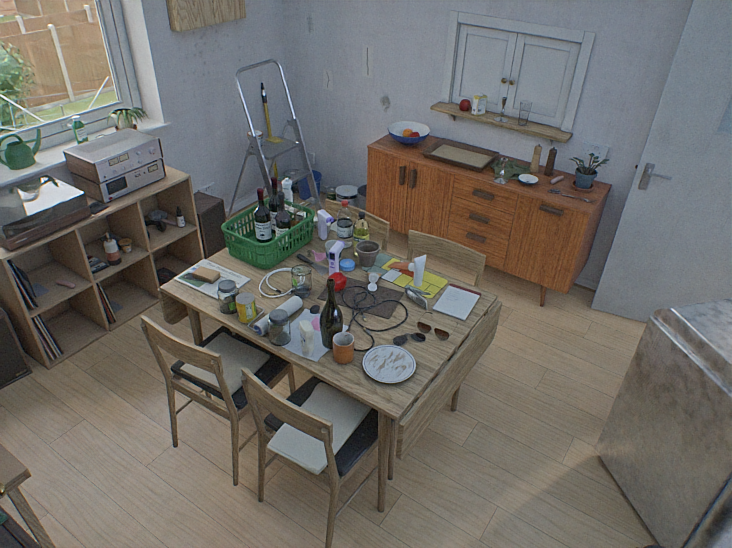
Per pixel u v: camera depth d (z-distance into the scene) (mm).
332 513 2154
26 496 2455
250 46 4049
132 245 3413
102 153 3033
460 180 3476
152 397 2931
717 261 3144
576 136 3388
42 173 3112
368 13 3796
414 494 2517
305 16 4098
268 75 4302
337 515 2216
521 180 3372
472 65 3572
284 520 2398
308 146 4695
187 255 3847
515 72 3429
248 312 2273
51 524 2354
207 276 2492
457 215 3613
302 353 2153
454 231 3686
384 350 2173
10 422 2775
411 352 2189
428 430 2809
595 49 3104
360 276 2590
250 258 2673
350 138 4397
